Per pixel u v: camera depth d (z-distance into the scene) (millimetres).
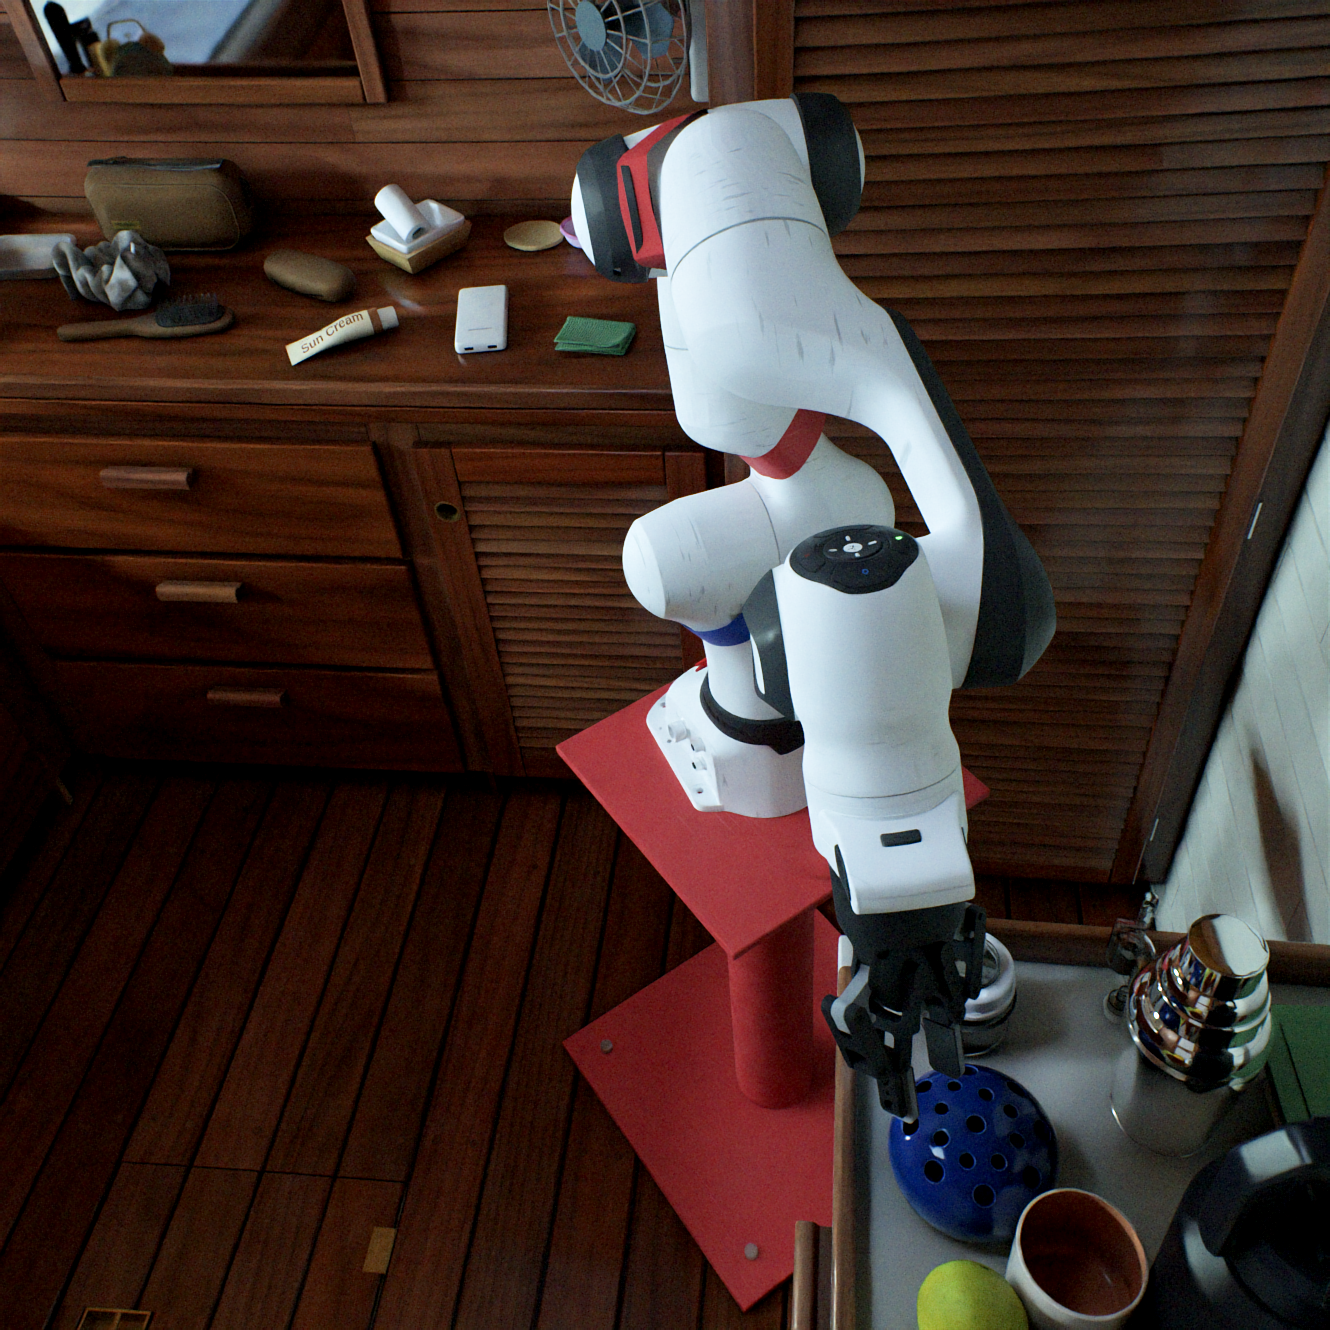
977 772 1916
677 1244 1850
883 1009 815
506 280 1946
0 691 2235
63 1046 2142
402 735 2252
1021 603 782
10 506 1976
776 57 1230
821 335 845
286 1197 1943
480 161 2022
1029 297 1379
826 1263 1065
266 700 2181
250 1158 1987
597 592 1950
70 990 2210
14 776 2246
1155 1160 1008
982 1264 924
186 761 2505
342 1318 1826
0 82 2044
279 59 1944
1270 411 1431
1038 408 1467
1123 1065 970
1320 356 1402
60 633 2170
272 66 1953
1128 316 1382
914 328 1415
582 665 2081
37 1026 2173
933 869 698
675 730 1450
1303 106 1212
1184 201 1290
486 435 1791
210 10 1910
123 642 2167
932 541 811
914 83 1238
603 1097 1987
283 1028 2126
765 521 1186
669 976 2114
